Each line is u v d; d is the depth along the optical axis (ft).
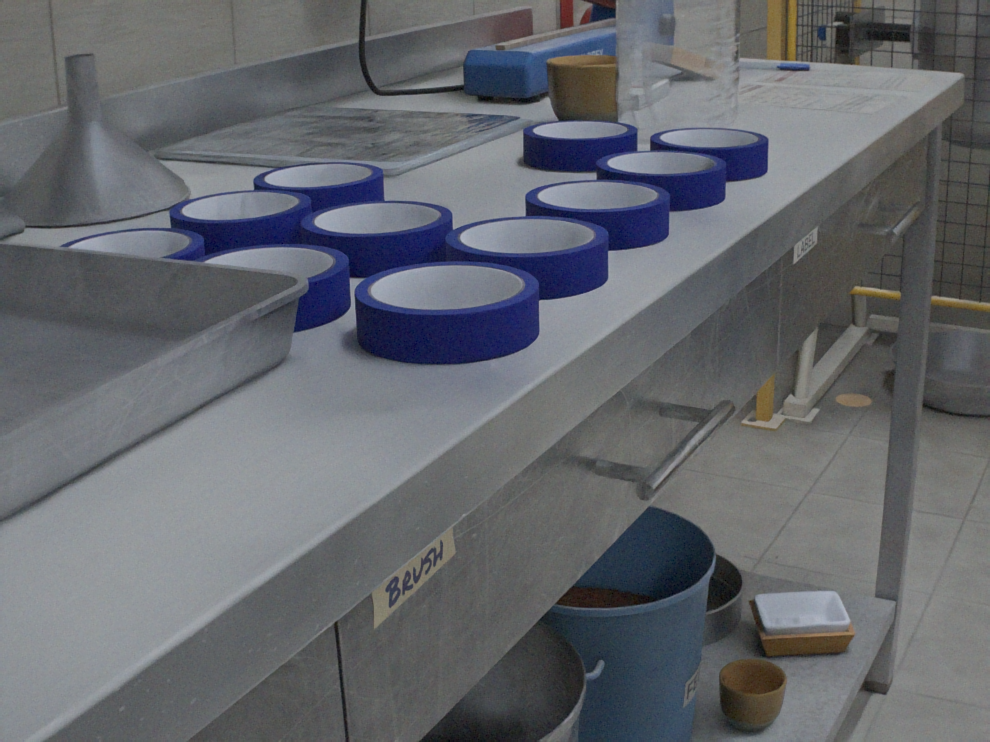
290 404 1.992
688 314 2.615
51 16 3.659
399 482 1.736
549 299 2.439
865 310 10.706
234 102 4.334
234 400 2.015
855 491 8.229
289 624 1.554
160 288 2.306
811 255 3.780
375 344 2.175
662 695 4.697
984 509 7.911
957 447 8.794
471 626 2.204
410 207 2.830
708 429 2.708
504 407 1.971
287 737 1.764
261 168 3.684
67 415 1.686
